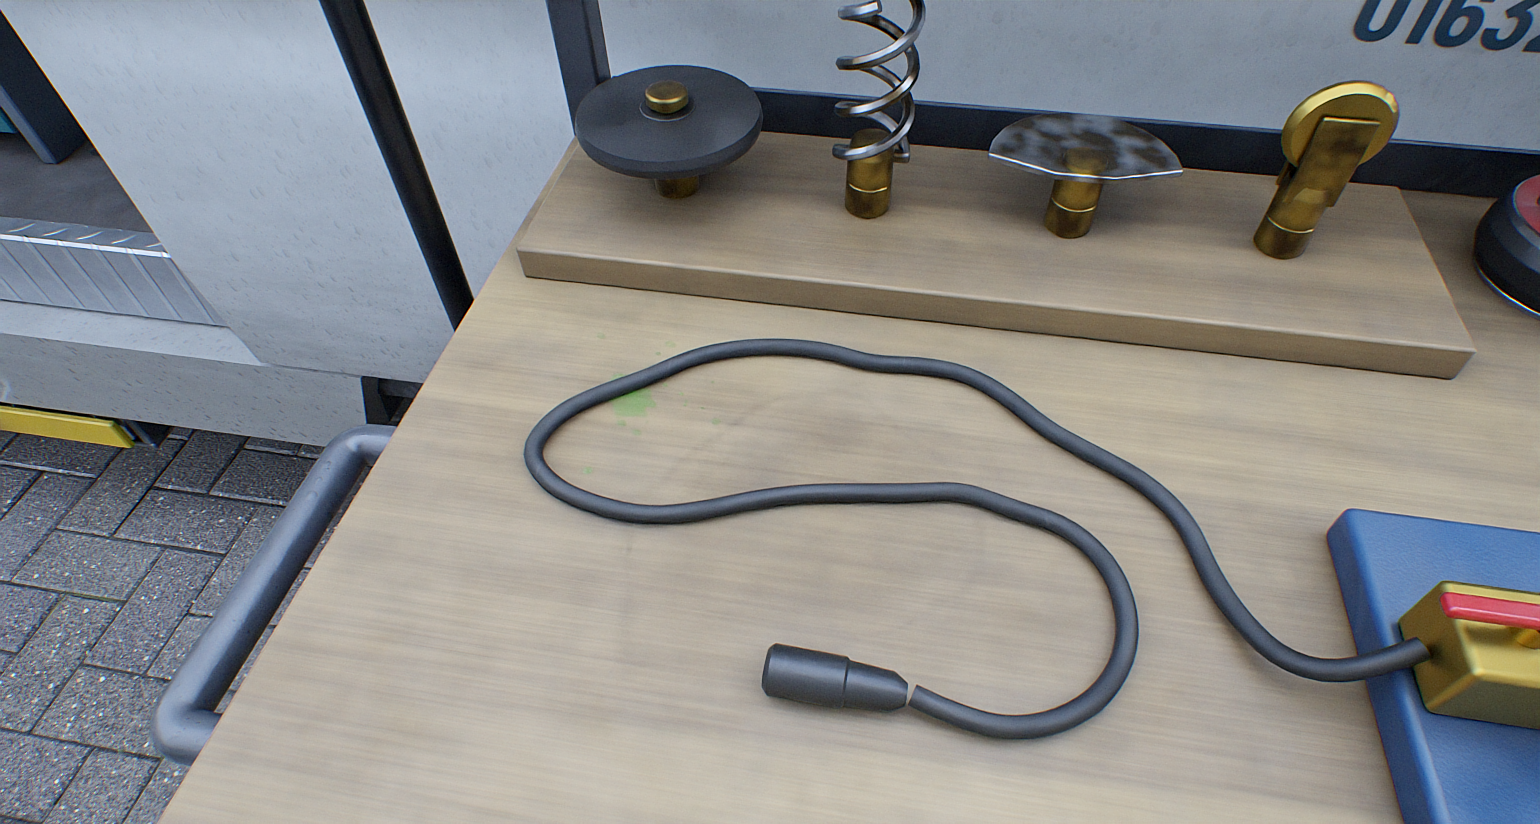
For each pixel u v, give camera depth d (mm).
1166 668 317
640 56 594
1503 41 487
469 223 726
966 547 352
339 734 305
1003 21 528
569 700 312
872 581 342
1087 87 556
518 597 339
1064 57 544
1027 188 478
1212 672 316
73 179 1019
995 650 323
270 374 976
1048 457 381
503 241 735
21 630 1280
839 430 393
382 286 804
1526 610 262
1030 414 388
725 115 441
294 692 315
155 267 940
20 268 982
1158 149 434
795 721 306
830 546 353
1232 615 322
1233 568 344
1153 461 379
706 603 337
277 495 1435
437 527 361
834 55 570
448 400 407
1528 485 369
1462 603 264
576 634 329
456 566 349
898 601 336
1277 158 506
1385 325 405
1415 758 278
